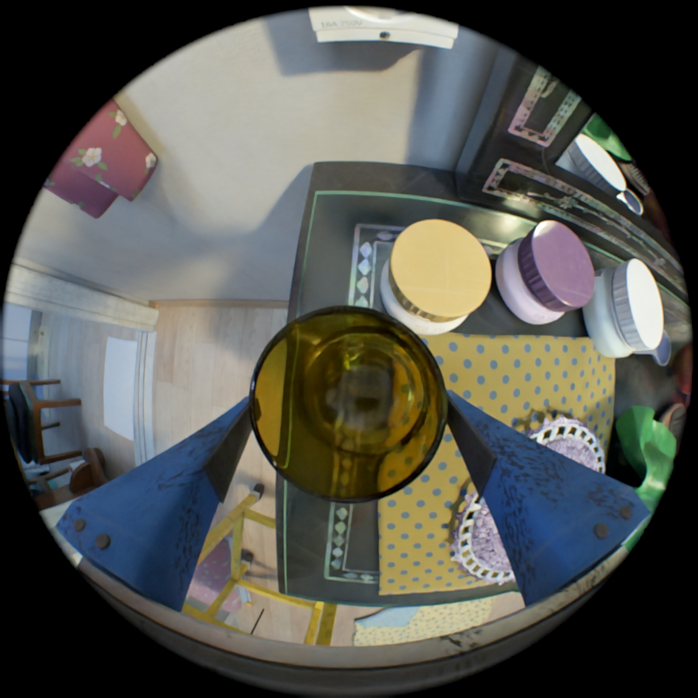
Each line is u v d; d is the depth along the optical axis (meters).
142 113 0.102
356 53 0.086
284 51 0.082
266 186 0.259
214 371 0.934
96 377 1.007
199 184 0.239
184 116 0.127
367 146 0.190
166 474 0.056
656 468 0.081
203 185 0.242
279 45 0.076
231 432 0.084
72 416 1.027
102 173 0.108
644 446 0.110
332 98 0.133
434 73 0.095
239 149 0.189
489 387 0.171
